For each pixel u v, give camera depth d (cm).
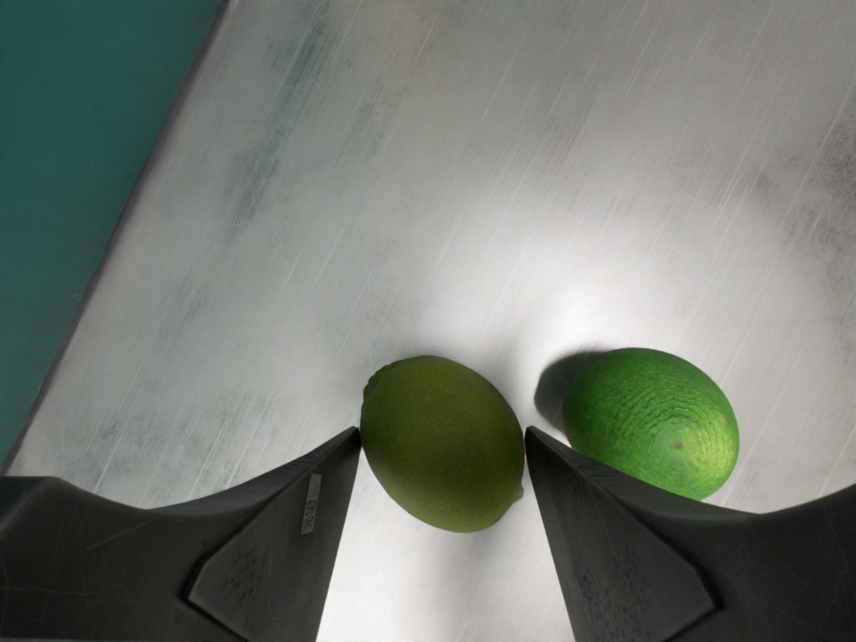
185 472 19.3
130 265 20.1
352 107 18.9
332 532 11.2
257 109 19.5
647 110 17.2
